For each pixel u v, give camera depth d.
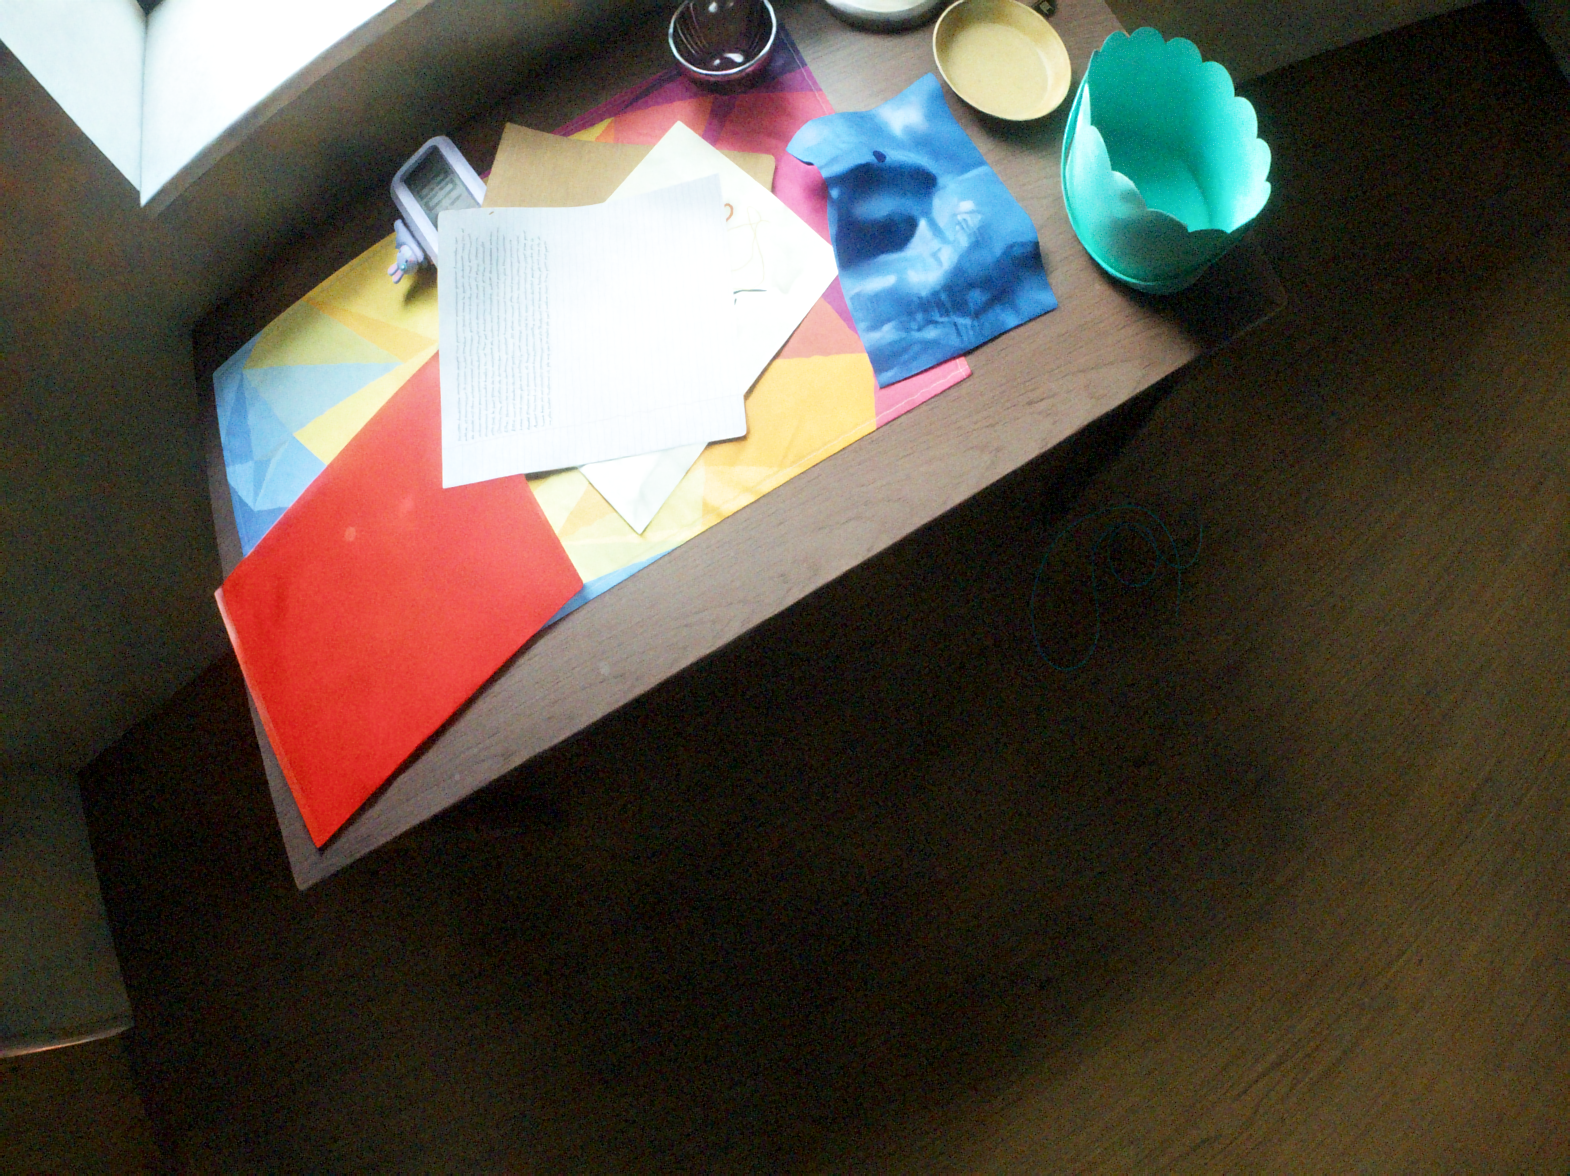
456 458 0.722
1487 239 1.565
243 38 0.658
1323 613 1.416
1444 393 1.489
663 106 0.793
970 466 0.710
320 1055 1.341
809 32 0.806
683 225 0.759
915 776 1.405
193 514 1.102
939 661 1.439
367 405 0.748
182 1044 1.343
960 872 1.371
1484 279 1.542
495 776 0.679
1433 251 1.559
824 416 0.723
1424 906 1.287
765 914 1.373
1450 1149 1.166
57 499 0.860
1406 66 1.674
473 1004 1.358
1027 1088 1.291
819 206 0.762
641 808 1.414
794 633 1.459
